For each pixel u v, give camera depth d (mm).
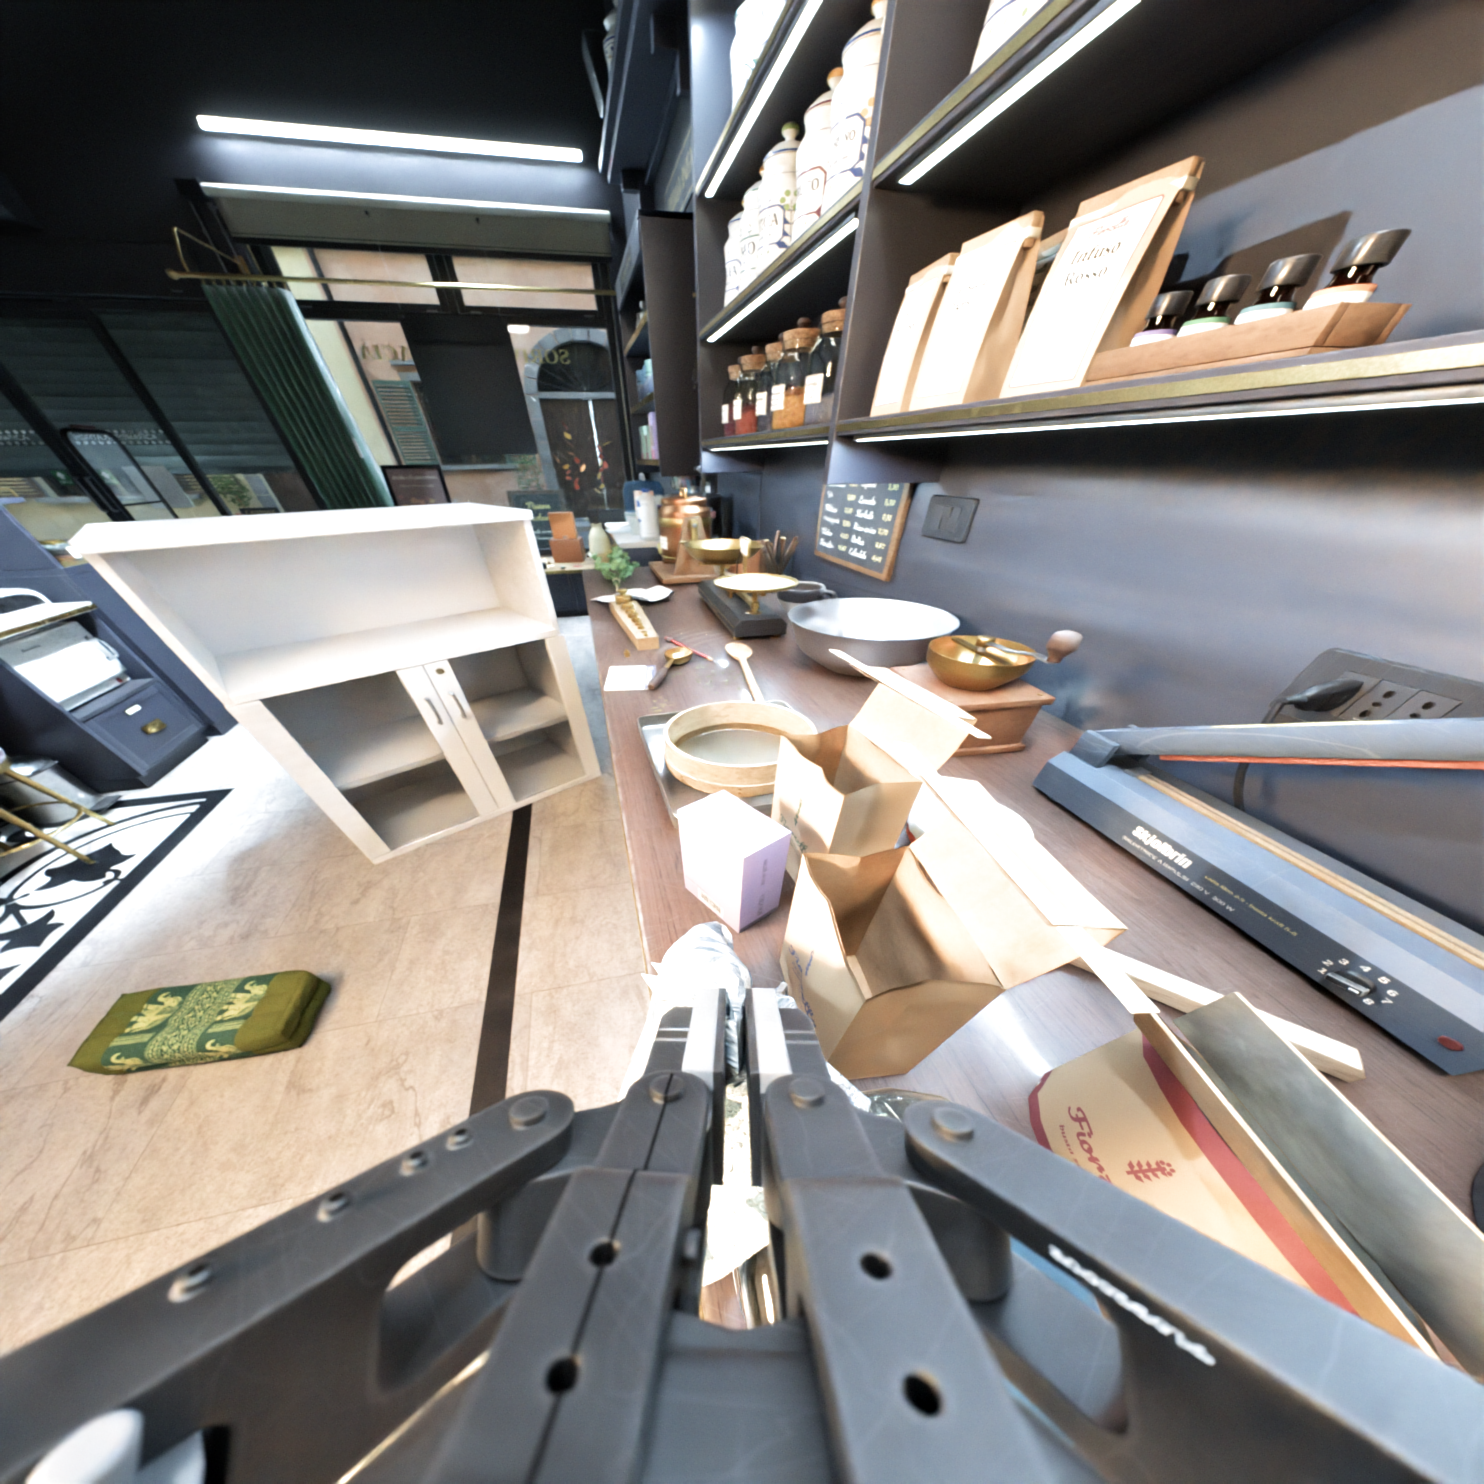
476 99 2431
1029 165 516
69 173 2352
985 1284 57
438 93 2397
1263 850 374
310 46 2244
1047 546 644
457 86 2394
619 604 1134
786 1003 126
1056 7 344
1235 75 396
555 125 2533
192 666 999
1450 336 222
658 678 783
